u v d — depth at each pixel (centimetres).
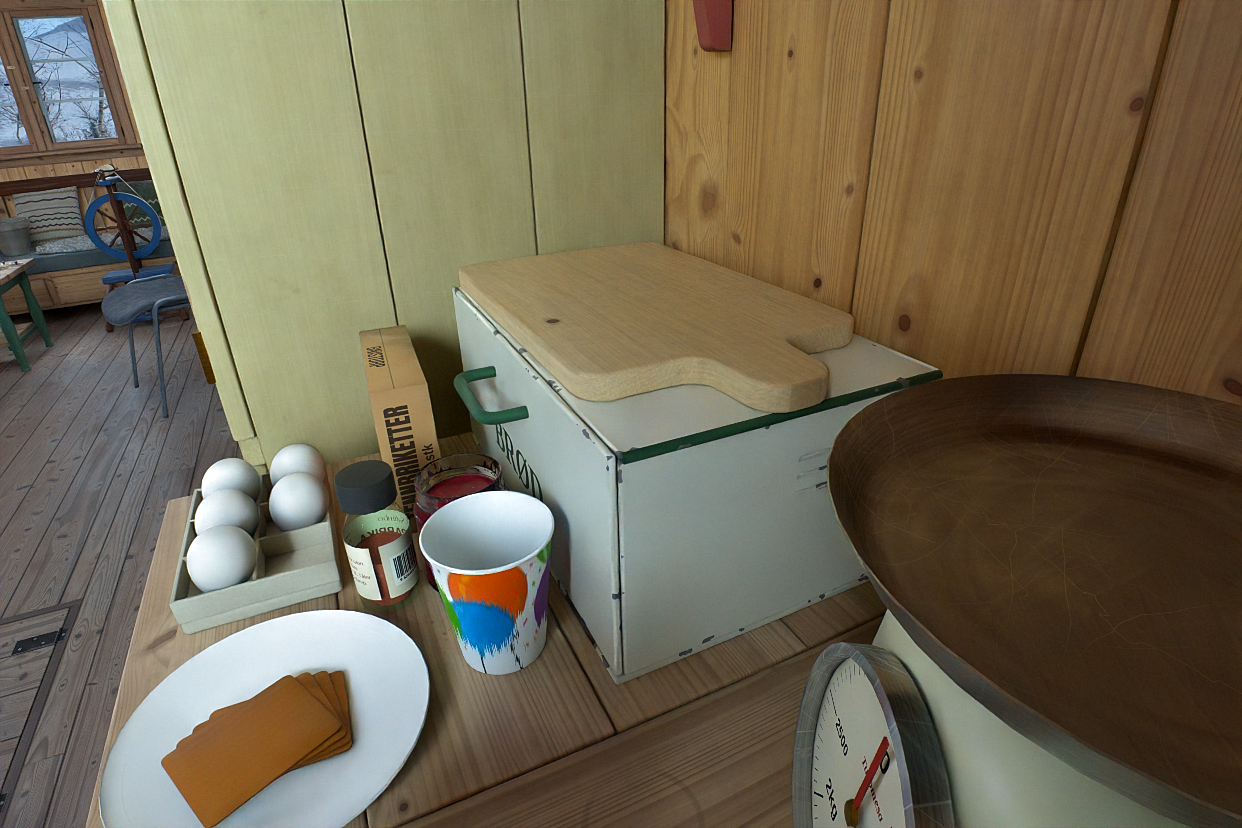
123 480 226.7
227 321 57.2
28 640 156.8
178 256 53.9
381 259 61.0
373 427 67.2
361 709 36.6
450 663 40.1
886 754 21.5
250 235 55.4
